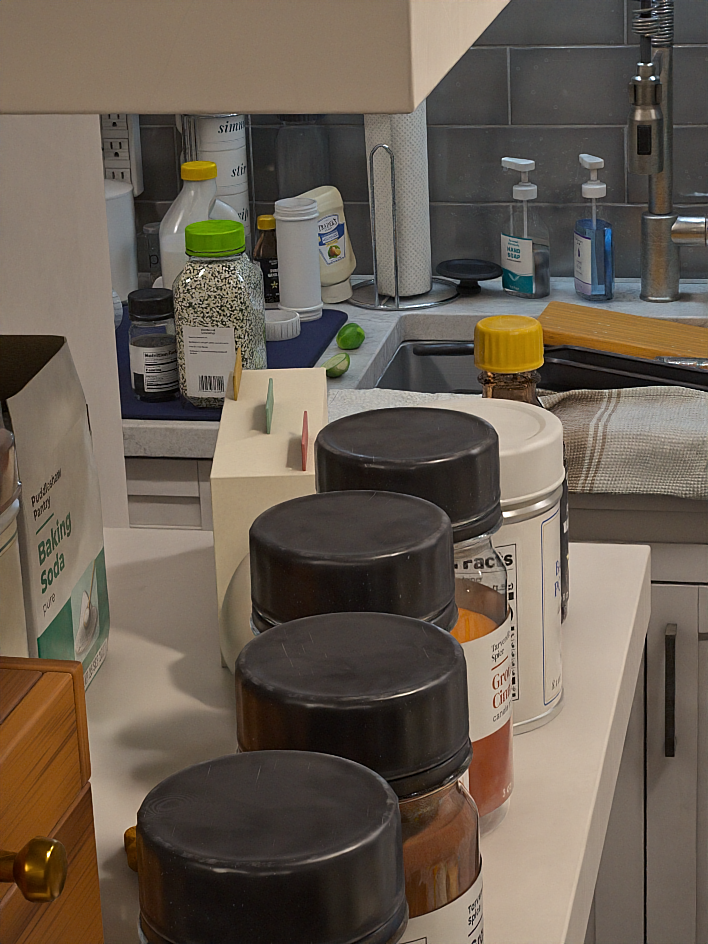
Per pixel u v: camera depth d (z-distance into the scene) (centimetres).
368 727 54.0
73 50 41.0
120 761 79.3
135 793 77.0
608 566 93.8
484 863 71.8
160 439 274.0
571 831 73.5
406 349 315.0
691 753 276.2
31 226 98.5
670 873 281.8
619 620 88.7
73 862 62.9
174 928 48.0
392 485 68.7
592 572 93.3
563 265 325.3
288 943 47.3
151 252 335.9
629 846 281.6
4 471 71.3
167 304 277.2
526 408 80.7
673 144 317.1
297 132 326.2
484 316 312.4
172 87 40.8
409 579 62.3
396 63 40.0
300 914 47.2
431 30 41.6
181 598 92.4
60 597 80.7
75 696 62.7
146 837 48.3
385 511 64.9
